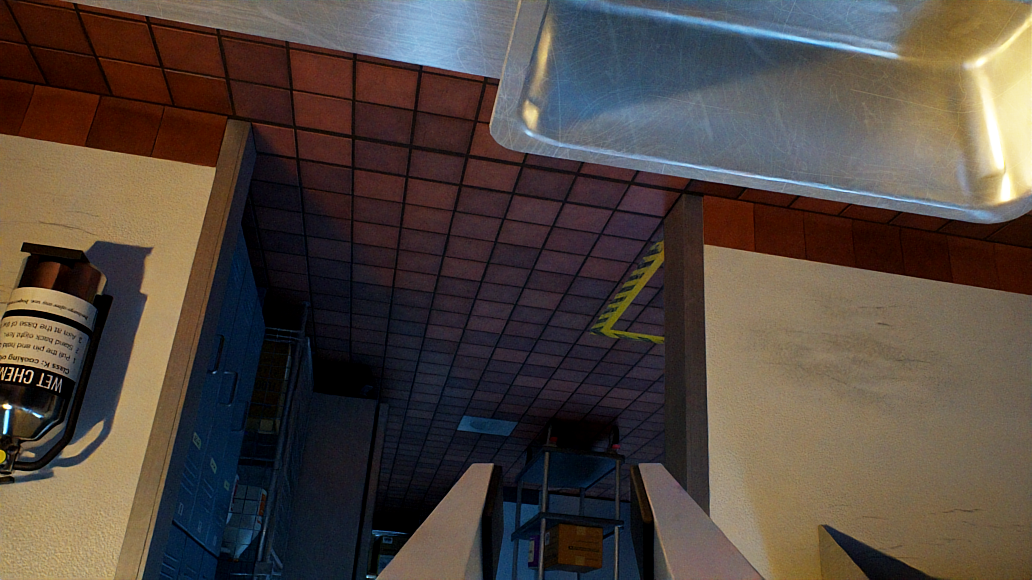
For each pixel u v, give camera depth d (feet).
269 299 10.736
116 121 6.968
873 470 6.991
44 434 5.549
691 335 7.167
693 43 1.643
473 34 1.761
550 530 14.678
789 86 1.645
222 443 8.488
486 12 1.699
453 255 9.218
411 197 8.151
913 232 8.005
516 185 7.824
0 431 5.391
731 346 7.206
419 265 9.509
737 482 6.733
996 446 7.292
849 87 1.667
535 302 10.203
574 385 12.948
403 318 10.985
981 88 1.676
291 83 6.687
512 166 7.530
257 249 9.458
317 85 6.678
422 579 0.448
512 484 19.928
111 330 6.304
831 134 1.621
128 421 6.071
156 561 6.003
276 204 8.475
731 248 7.594
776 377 7.168
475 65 1.850
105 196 6.711
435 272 9.644
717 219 7.675
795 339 7.348
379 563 25.054
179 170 6.916
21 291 5.702
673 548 0.481
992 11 1.591
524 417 14.739
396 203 8.281
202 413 7.336
